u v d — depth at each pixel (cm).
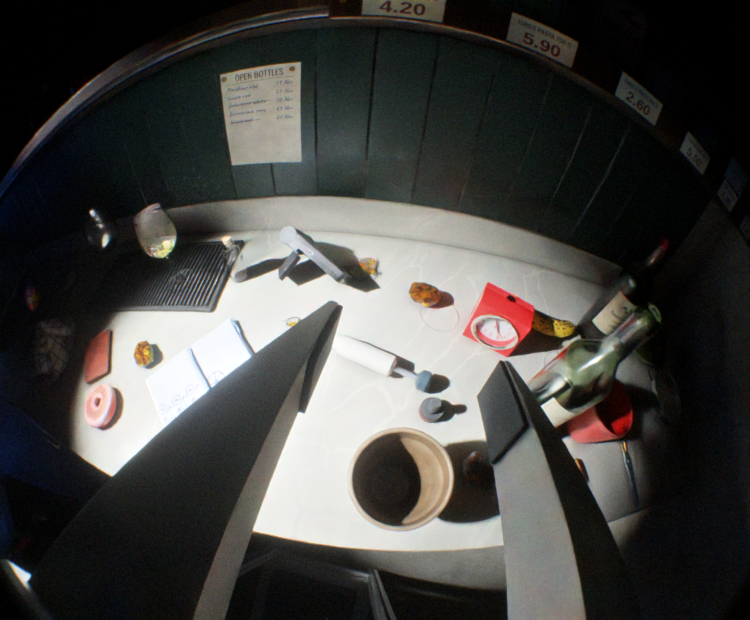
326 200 52.9
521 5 7.3
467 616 90.8
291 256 50.5
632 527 60.9
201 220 55.9
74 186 35.6
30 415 30.8
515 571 5.1
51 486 84.0
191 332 46.0
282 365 5.9
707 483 34.1
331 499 35.8
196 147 39.2
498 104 31.4
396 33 22.4
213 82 27.2
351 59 27.1
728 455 28.5
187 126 34.3
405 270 56.1
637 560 50.9
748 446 20.9
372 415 41.9
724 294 34.6
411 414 42.4
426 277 55.7
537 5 6.6
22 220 33.1
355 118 37.5
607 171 35.5
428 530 34.5
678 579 27.9
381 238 60.4
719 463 31.5
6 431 82.1
